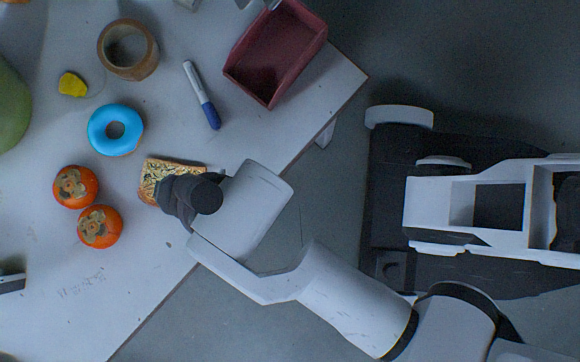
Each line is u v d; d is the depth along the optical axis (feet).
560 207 2.765
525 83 5.504
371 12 5.653
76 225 3.144
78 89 3.158
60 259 3.136
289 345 5.471
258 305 5.518
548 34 5.524
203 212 1.740
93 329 3.096
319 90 3.110
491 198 3.185
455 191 3.269
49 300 3.124
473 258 4.876
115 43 3.187
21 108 3.034
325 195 5.553
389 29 5.629
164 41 3.187
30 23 3.247
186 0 3.077
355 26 5.654
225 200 1.824
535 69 5.508
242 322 5.516
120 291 3.102
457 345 1.701
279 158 3.097
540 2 5.551
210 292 5.558
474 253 4.476
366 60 5.622
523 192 2.960
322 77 3.114
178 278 3.086
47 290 3.129
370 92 5.597
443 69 5.566
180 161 3.132
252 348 5.492
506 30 5.553
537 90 5.492
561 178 4.876
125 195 3.139
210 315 5.542
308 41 3.117
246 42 3.028
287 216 5.562
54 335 3.108
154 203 3.088
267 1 2.125
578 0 5.528
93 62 3.206
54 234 3.149
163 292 3.086
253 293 1.774
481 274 4.862
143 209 3.126
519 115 5.486
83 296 3.113
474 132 5.502
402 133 4.853
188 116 3.147
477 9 5.586
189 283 5.578
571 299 5.332
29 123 3.205
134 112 3.078
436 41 5.590
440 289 1.864
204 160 3.124
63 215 3.153
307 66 3.124
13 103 2.884
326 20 5.678
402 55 5.602
